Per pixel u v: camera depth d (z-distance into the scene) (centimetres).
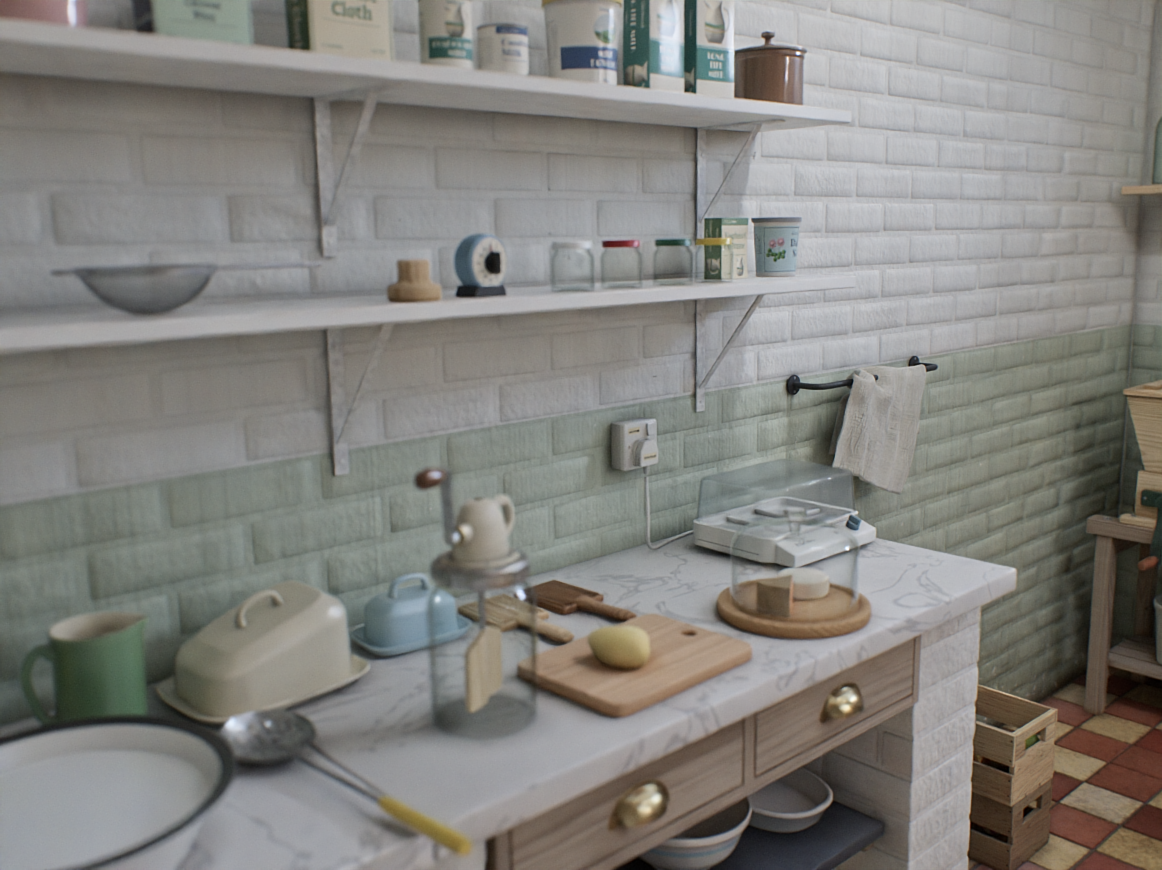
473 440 179.6
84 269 119.5
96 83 133.9
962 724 196.1
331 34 139.9
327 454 161.9
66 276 134.3
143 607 145.8
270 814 113.1
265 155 149.6
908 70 251.0
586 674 142.8
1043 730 252.7
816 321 238.8
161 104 139.4
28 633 136.3
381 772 121.6
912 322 265.0
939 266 270.8
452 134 169.7
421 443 172.7
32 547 135.4
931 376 273.9
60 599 138.5
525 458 187.5
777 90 195.3
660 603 175.8
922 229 263.1
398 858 107.4
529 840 125.5
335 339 159.5
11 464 132.6
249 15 131.6
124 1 135.3
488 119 174.2
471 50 153.3
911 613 169.4
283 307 137.0
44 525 136.0
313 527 161.5
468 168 172.4
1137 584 348.7
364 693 142.8
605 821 133.8
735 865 178.4
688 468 216.6
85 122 133.9
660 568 194.1
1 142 127.7
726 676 146.5
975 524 298.9
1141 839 262.4
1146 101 340.6
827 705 163.5
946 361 277.9
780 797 198.2
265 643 137.3
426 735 130.5
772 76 194.8
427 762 123.8
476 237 151.6
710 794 147.3
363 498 167.0
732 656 148.5
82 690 124.8
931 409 275.8
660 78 179.7
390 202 163.7
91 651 124.4
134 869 96.3
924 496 278.7
